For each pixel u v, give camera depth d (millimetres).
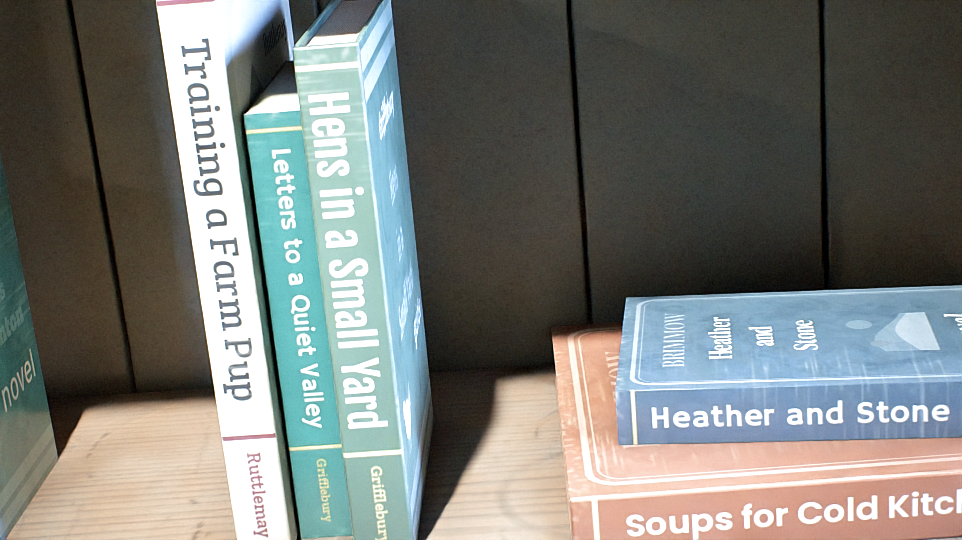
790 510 578
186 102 556
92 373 796
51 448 714
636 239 765
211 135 560
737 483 578
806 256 766
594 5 729
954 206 756
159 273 778
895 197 755
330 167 553
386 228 584
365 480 592
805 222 760
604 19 731
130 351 825
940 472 573
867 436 604
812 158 750
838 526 579
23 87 749
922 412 598
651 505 577
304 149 574
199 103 556
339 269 565
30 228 772
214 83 554
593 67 739
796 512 578
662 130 747
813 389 601
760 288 772
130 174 762
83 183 764
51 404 791
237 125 566
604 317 779
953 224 758
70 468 712
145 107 751
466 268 773
